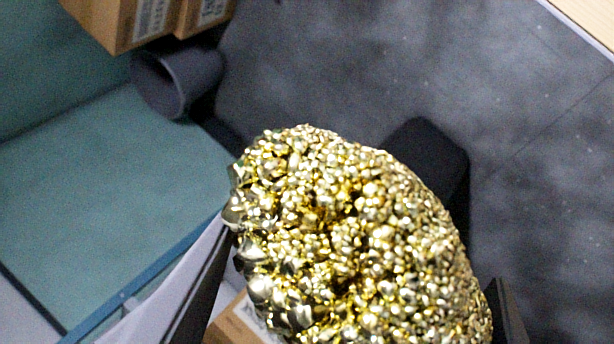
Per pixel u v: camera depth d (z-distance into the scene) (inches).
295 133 3.68
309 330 3.46
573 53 44.12
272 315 3.68
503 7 45.57
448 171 52.45
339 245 3.23
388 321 3.22
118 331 3.16
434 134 55.47
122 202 67.41
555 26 43.79
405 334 3.25
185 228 68.77
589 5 9.63
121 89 78.16
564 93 46.53
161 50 66.49
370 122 62.76
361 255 3.23
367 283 3.25
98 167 69.00
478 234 62.35
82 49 65.11
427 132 55.14
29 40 56.58
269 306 3.73
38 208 62.56
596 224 51.91
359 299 3.26
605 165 47.92
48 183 64.92
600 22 9.68
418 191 3.34
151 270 49.69
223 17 65.06
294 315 3.51
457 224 63.51
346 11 55.88
